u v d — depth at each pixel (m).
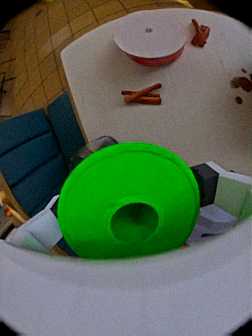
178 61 0.152
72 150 0.733
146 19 0.077
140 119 0.248
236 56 0.078
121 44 0.123
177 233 0.054
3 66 0.790
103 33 0.143
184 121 0.219
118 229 0.060
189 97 0.189
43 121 0.628
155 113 0.231
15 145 0.475
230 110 0.164
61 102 0.572
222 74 0.128
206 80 0.154
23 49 0.618
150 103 0.219
